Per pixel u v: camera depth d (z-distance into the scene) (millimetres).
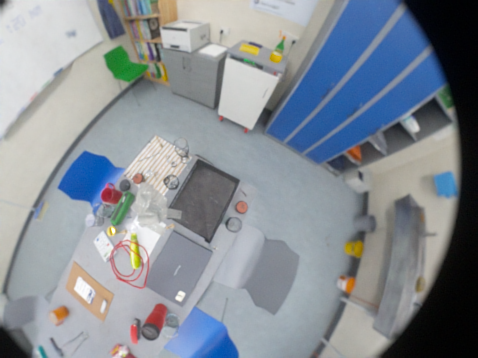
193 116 1783
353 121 789
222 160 1541
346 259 1050
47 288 806
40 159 1115
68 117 1294
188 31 953
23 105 699
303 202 1357
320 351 543
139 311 434
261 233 821
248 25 957
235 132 1694
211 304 969
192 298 479
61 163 1449
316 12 549
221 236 596
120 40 1327
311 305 884
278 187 1427
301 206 1340
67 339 269
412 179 635
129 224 601
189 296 483
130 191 668
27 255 913
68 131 1379
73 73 1066
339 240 1156
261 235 817
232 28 1057
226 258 786
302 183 1446
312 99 920
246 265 762
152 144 772
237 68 981
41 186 1220
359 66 479
